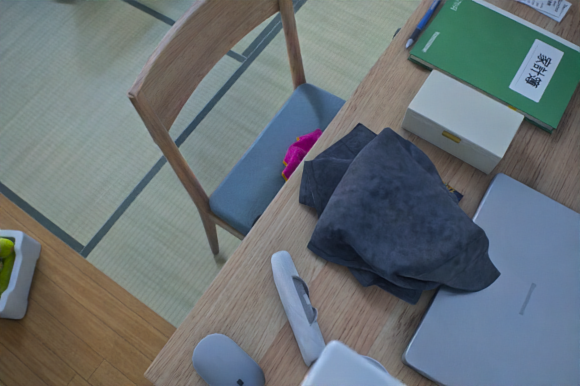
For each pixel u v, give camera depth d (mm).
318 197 673
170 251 1427
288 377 601
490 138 662
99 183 1521
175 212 1474
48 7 1828
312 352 512
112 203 1493
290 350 613
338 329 621
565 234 641
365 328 621
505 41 772
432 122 679
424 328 601
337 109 1089
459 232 593
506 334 594
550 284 616
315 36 1720
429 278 592
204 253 1421
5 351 1327
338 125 737
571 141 716
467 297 613
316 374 230
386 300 633
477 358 584
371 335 617
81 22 1789
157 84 758
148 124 766
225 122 1591
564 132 722
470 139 662
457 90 694
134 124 1601
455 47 769
